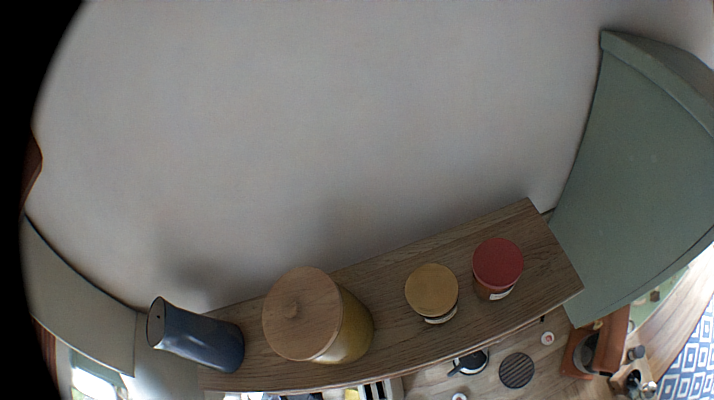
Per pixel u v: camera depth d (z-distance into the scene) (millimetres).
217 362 334
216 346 338
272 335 273
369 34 188
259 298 474
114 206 186
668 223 207
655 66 132
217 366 336
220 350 344
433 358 342
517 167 406
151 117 150
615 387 641
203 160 225
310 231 388
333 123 256
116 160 149
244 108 203
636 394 565
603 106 278
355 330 313
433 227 481
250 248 374
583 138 363
